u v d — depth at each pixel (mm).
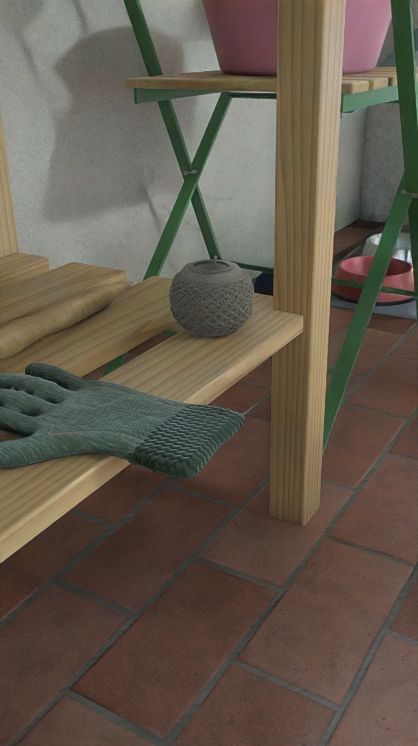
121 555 798
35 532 444
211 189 1434
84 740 588
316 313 731
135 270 1276
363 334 972
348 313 1457
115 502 888
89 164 1120
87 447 490
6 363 637
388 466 947
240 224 1562
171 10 1214
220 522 848
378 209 2118
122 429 500
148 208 1272
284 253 715
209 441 486
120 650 674
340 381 962
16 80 967
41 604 731
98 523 852
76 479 470
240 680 640
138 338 711
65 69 1038
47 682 643
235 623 702
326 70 636
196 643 680
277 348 692
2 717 611
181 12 1238
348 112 1800
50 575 770
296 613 712
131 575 768
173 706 617
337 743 582
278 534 824
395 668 649
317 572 765
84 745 584
